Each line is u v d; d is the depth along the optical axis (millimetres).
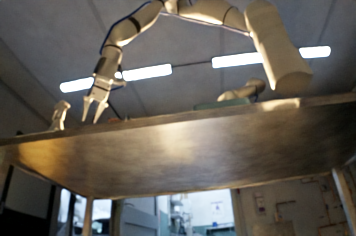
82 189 1031
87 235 1027
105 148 651
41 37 2102
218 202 7827
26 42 2121
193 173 904
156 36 2273
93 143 618
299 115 562
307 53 2472
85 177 875
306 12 2072
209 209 7743
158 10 802
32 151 641
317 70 2856
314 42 2425
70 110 3274
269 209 2758
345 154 876
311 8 2028
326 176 2810
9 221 2251
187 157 751
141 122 569
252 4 617
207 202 7882
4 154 619
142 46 2372
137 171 841
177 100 3271
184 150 700
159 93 3101
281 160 855
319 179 2849
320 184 2812
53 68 2504
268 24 555
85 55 2397
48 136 589
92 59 2460
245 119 561
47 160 707
